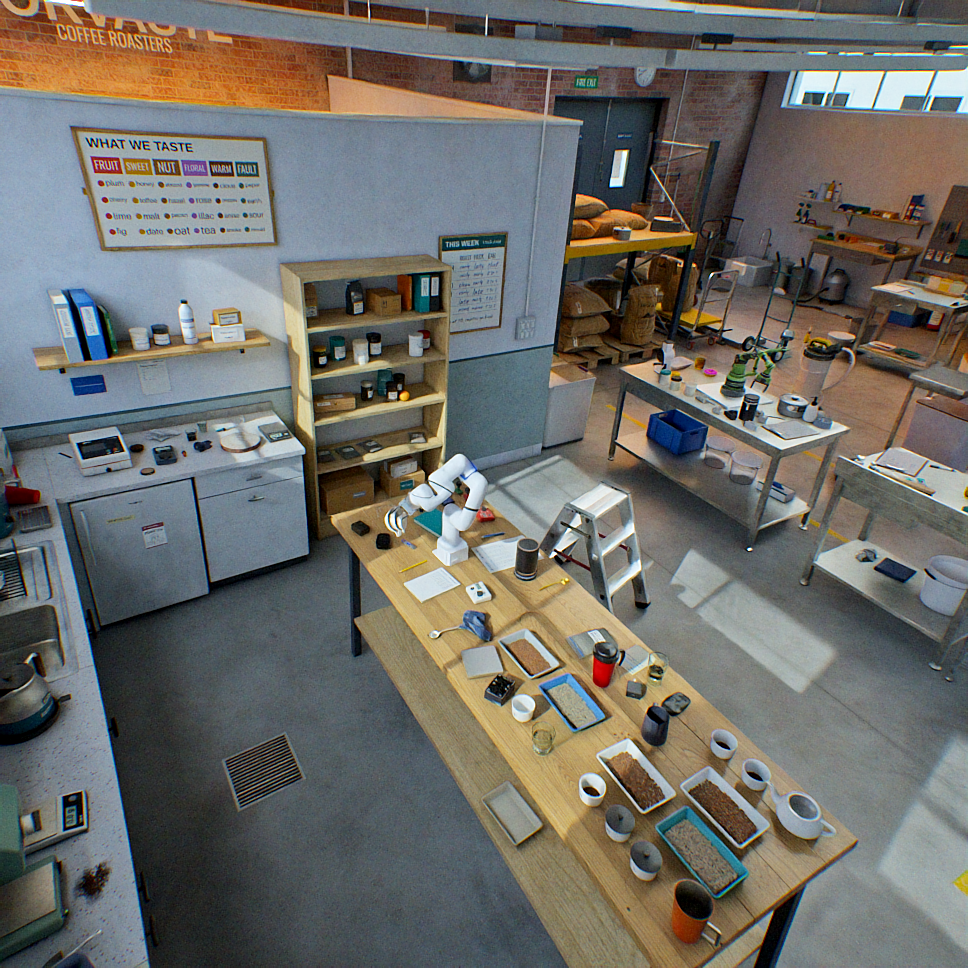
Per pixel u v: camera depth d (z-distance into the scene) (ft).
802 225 36.930
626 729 8.522
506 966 9.184
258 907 9.605
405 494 17.382
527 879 9.093
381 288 15.323
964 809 11.672
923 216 33.104
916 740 12.716
